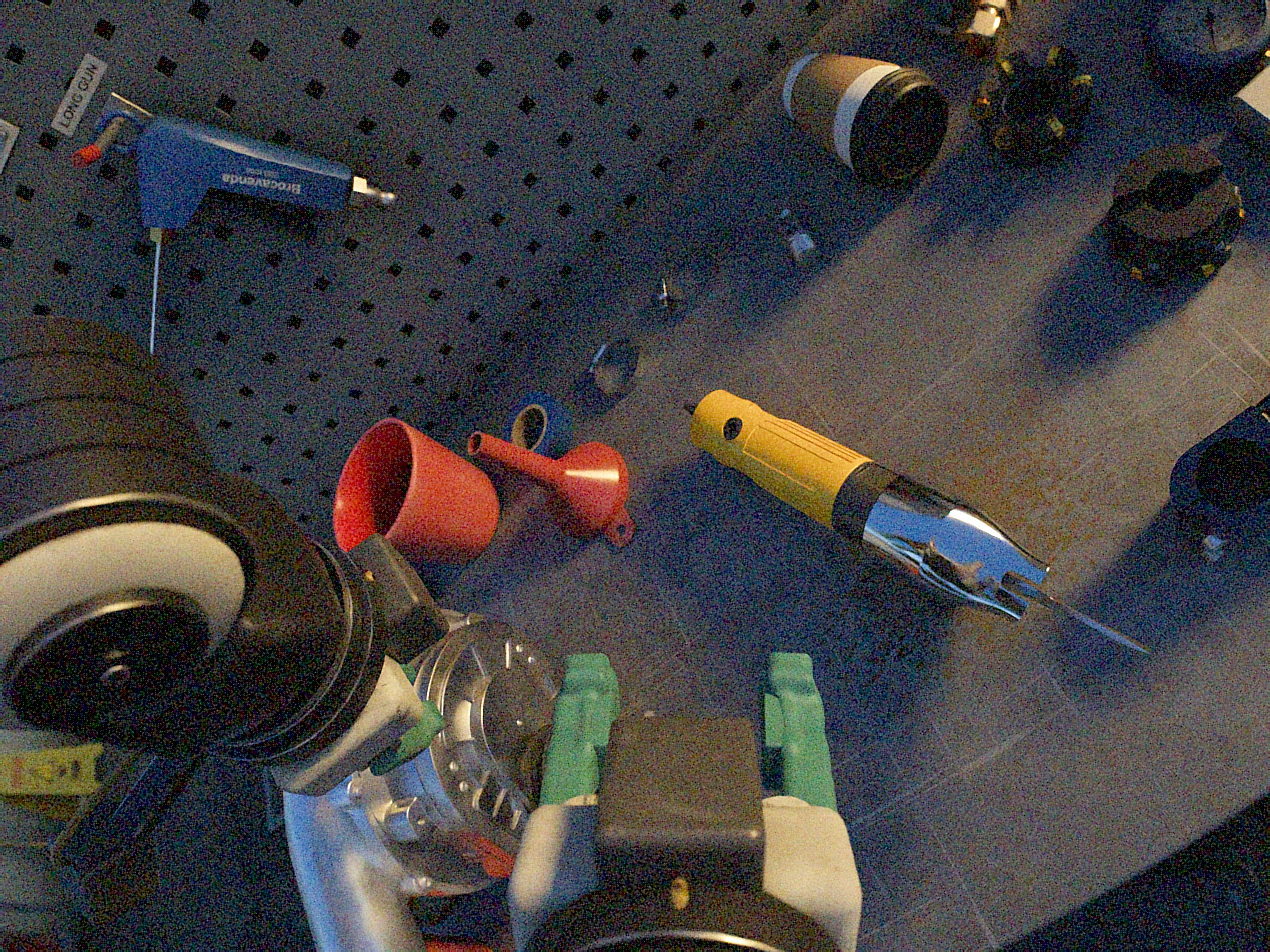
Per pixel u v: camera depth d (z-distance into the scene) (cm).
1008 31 40.7
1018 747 30.8
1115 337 32.8
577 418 55.1
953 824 31.5
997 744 31.4
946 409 37.2
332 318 52.8
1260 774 24.8
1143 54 35.0
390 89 42.7
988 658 32.7
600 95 50.2
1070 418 33.2
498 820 36.4
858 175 40.9
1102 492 31.5
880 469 34.7
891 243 42.0
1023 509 33.5
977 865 30.4
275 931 209.0
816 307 44.1
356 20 39.1
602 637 47.5
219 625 13.9
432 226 50.7
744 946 11.5
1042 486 33.2
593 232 56.2
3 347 11.7
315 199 43.4
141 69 36.0
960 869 30.8
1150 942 68.1
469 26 41.8
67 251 41.2
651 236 55.6
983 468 35.1
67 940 275.8
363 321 54.1
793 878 13.8
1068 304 34.6
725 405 41.3
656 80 49.0
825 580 38.8
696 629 43.1
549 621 51.0
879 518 32.3
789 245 44.8
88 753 348.9
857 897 13.6
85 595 10.8
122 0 33.1
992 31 38.9
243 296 50.6
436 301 55.4
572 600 50.1
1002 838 30.1
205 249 45.1
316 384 56.5
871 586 37.2
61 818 338.3
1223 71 30.0
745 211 50.1
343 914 33.1
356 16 38.9
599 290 57.7
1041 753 30.2
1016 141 36.4
